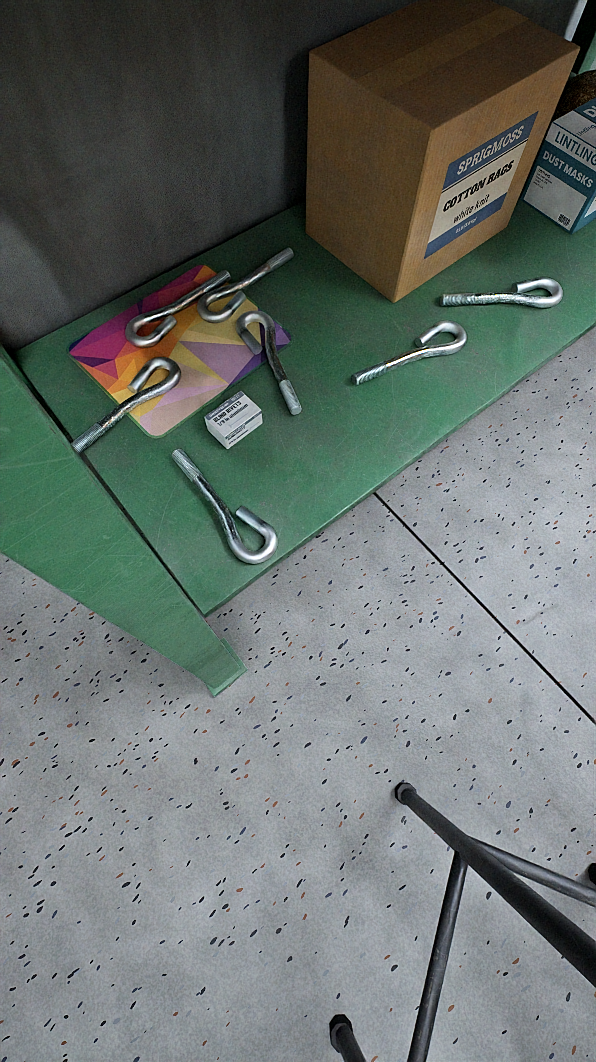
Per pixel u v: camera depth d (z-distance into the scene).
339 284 0.889
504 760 0.745
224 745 0.748
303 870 0.688
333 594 0.841
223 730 0.756
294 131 0.900
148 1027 0.621
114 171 0.755
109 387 0.792
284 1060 0.611
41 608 0.826
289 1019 0.626
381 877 0.686
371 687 0.783
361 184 0.763
